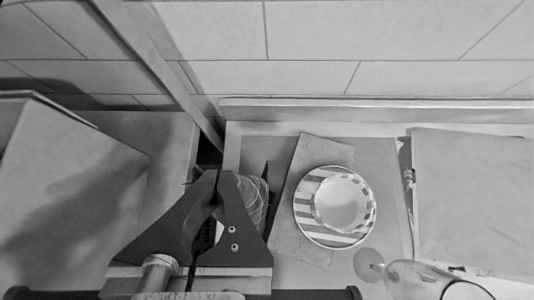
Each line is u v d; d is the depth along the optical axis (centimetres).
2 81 41.9
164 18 27.8
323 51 32.6
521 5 25.3
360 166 44.1
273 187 43.1
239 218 13.9
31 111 19.4
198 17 27.6
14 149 18.1
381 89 41.5
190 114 36.1
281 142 46.1
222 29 29.2
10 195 17.8
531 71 35.9
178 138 38.4
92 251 25.5
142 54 23.3
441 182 42.2
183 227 13.2
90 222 25.2
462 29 28.5
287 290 11.3
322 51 32.6
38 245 19.9
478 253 38.2
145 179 35.4
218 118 55.1
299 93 43.6
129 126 39.4
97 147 26.1
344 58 33.9
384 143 45.5
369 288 37.3
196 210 14.9
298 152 41.9
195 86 42.0
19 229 18.5
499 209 40.5
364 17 27.0
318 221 34.3
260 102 41.4
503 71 36.1
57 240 21.6
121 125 39.5
